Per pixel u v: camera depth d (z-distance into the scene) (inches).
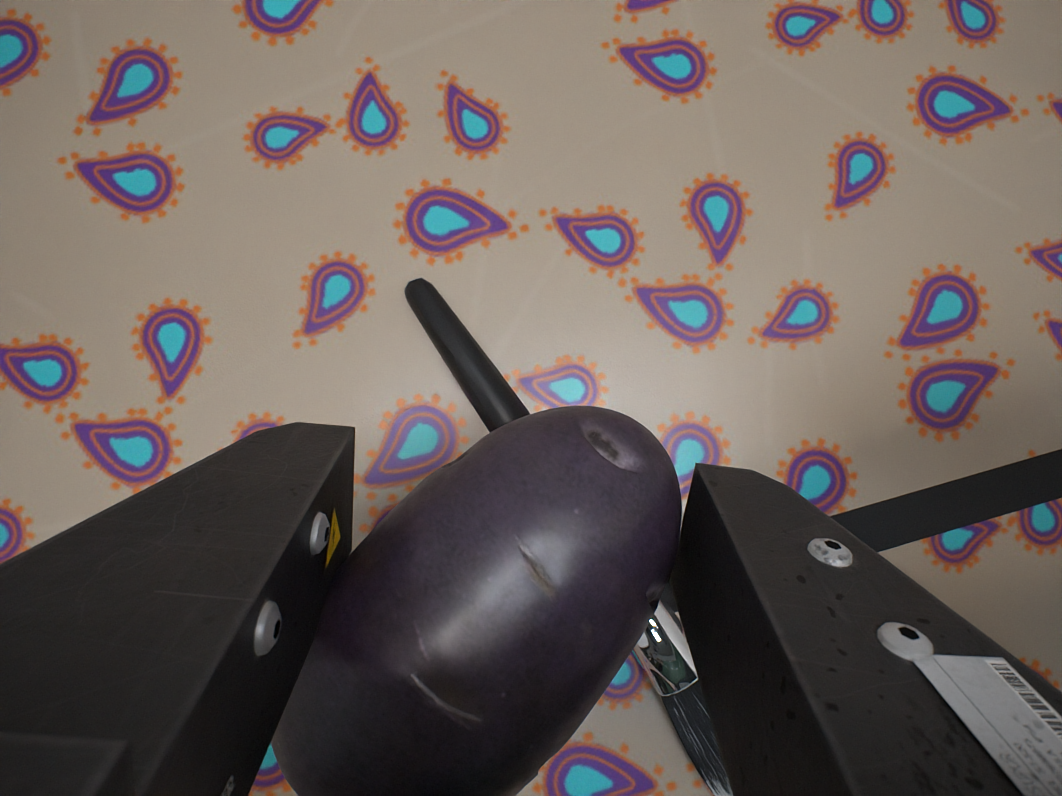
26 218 9.20
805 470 9.47
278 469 4.10
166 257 9.25
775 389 9.55
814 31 10.13
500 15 9.87
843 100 10.04
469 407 9.29
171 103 9.46
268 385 9.16
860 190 9.92
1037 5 10.38
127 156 9.36
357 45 9.70
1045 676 9.37
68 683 2.52
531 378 9.37
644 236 9.67
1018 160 10.11
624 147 9.78
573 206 9.65
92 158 9.33
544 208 9.62
